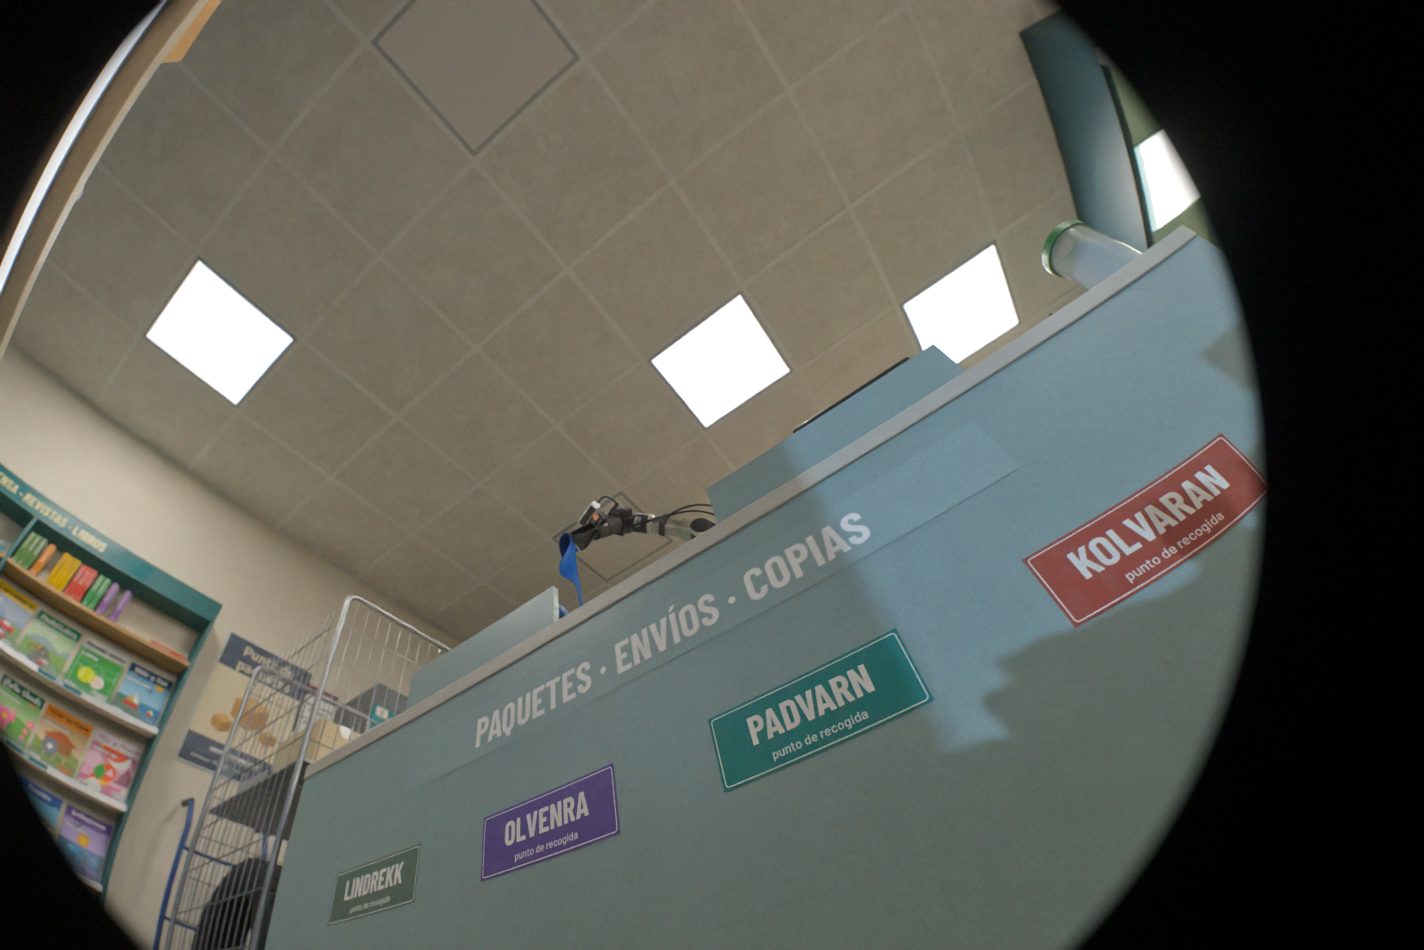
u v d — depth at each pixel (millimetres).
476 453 3193
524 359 2867
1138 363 706
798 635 825
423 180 2314
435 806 1094
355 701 2994
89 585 2312
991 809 544
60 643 2047
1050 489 702
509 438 3151
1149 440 643
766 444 3333
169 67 1896
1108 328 768
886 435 933
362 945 978
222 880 1580
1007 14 2011
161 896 1885
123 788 1959
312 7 1866
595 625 1119
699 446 3300
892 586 775
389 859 1081
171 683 2384
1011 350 862
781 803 694
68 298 2397
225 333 2615
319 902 1132
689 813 764
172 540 2802
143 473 2845
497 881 890
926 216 2572
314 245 2426
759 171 2407
